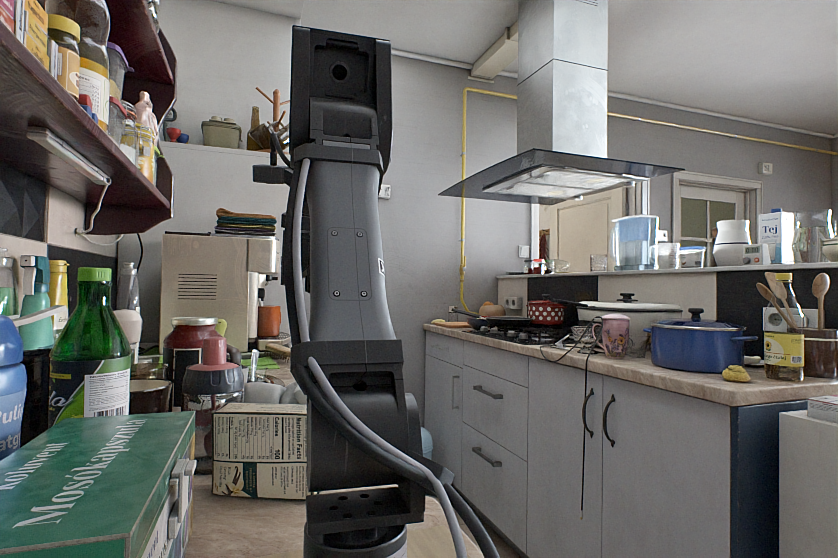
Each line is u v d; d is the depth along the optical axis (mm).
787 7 2403
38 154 768
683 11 2452
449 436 2564
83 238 1239
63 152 698
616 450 1413
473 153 3080
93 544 206
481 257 3087
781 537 1056
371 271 336
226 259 1385
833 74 3122
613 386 1431
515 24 2565
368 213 362
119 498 244
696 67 3058
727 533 1084
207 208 1644
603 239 3831
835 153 4244
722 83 3284
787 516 1045
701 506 1147
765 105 3653
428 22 2593
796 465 1030
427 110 2975
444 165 3009
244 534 410
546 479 1736
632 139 3532
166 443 329
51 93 521
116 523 218
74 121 608
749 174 3951
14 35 437
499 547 2085
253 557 375
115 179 943
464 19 2559
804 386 1142
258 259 1415
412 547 377
